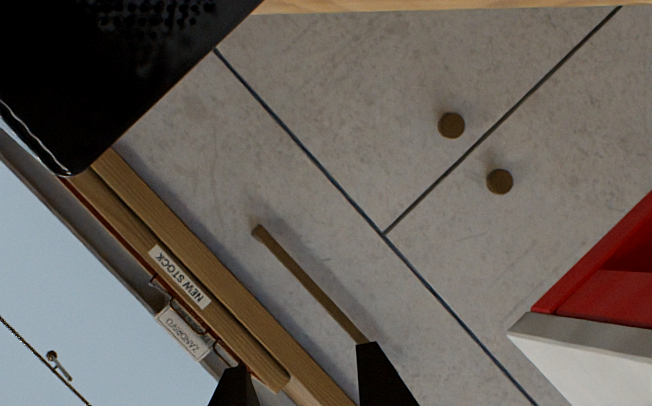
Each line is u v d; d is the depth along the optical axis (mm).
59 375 2328
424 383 2179
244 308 2071
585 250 2199
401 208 2128
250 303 2072
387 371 127
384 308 2147
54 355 2390
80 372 2407
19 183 2337
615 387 758
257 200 2081
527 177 2161
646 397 725
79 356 2402
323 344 2136
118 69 430
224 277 2058
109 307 2400
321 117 2081
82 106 429
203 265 2049
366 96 2090
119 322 2407
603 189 2189
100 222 2214
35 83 420
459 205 2146
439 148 2125
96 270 2386
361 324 2143
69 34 419
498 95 2131
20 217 2346
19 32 412
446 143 2126
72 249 2372
